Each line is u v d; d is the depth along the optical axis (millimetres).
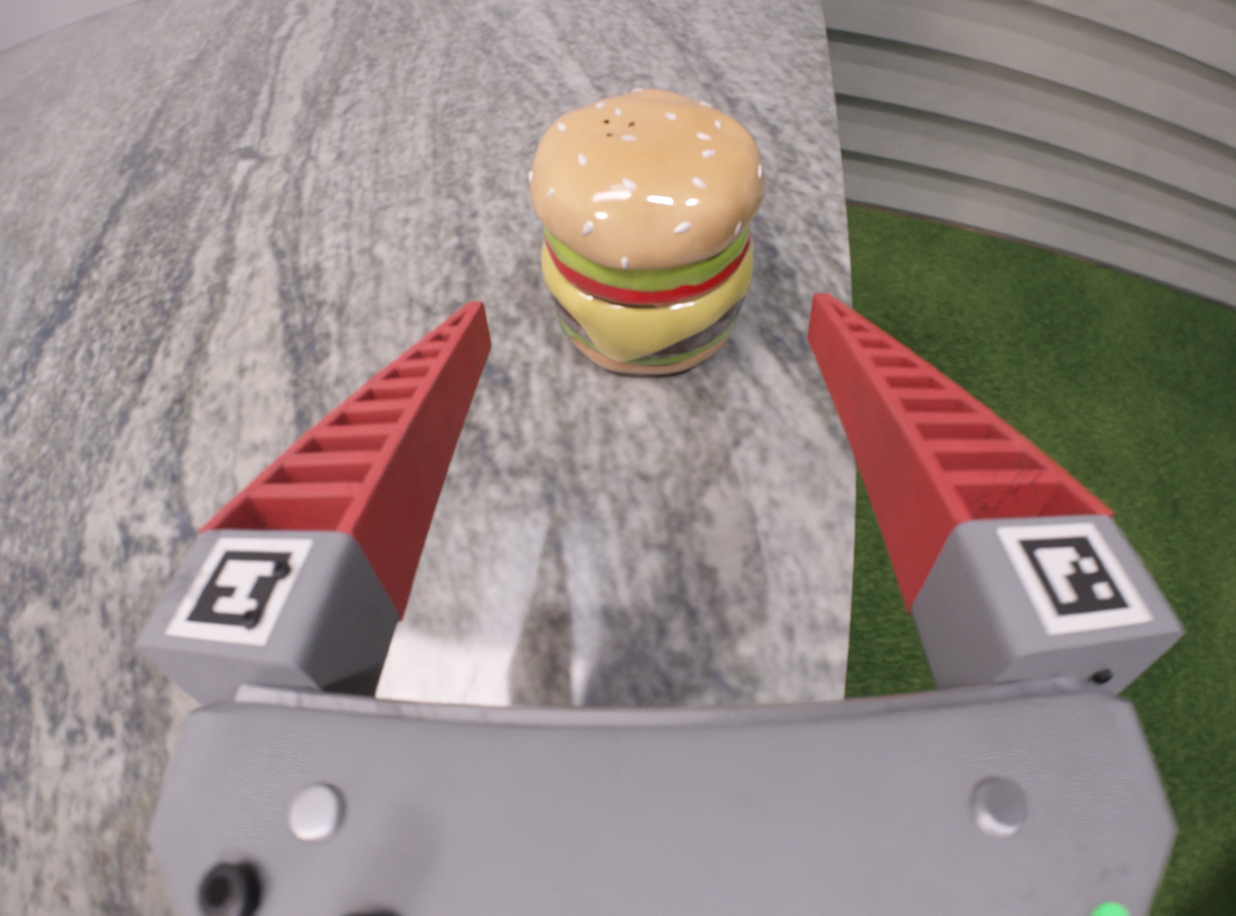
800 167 273
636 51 326
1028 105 953
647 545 199
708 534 200
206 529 78
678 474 208
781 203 262
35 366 251
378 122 308
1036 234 1257
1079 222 1180
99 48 460
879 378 105
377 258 258
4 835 154
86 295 270
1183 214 1036
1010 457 87
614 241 154
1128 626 58
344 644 73
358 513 80
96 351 250
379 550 86
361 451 93
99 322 259
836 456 209
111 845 157
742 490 205
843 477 206
